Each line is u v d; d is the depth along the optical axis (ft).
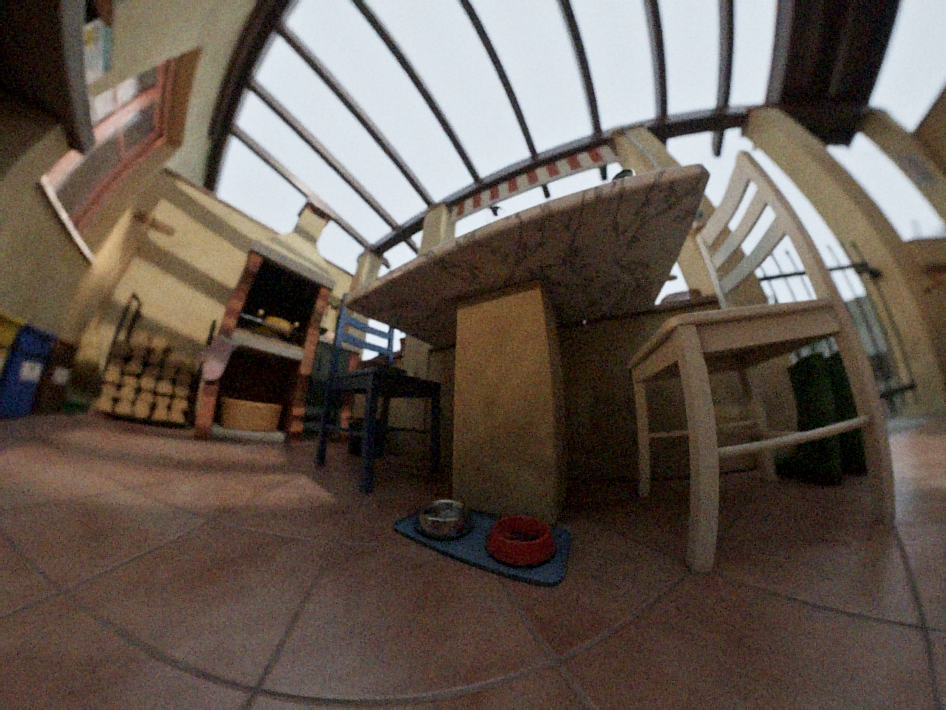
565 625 0.518
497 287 2.270
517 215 1.452
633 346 2.626
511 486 1.658
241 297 3.374
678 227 1.212
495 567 0.957
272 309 5.102
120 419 1.545
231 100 2.587
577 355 3.023
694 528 0.679
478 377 2.121
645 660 0.271
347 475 2.524
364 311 2.795
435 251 1.833
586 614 0.552
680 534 0.915
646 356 1.610
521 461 1.682
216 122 2.767
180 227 2.853
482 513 1.728
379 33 2.219
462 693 0.275
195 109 1.805
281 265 4.176
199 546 0.545
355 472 2.715
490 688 0.291
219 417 3.573
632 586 0.641
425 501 1.968
